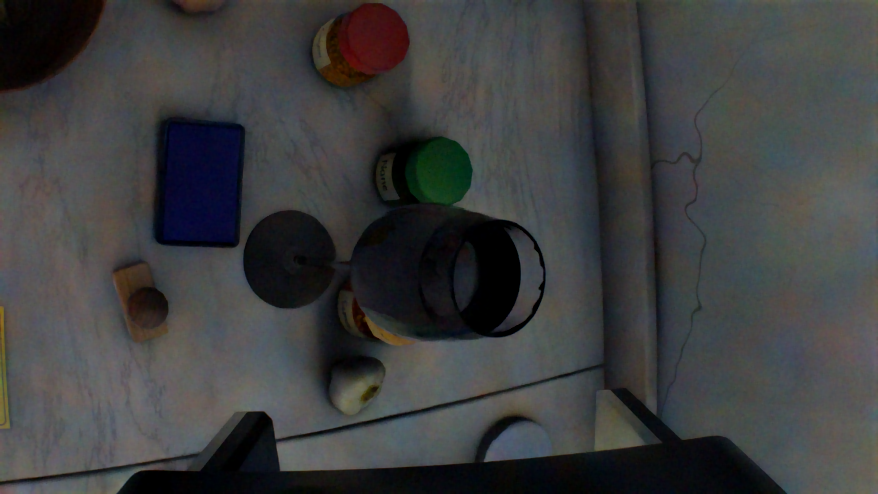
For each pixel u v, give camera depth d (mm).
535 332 635
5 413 391
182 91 462
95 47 427
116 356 437
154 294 398
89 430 424
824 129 480
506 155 617
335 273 527
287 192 506
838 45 459
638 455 91
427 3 572
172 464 456
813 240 496
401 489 87
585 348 671
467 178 513
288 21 505
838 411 478
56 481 410
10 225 398
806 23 482
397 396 556
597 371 681
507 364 618
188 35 463
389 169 517
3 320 393
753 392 552
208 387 472
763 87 525
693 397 611
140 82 445
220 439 135
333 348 526
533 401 635
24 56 393
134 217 445
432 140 498
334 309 527
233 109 483
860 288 461
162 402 454
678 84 604
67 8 405
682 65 598
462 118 591
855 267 464
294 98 509
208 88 472
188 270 466
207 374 472
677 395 628
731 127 558
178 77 460
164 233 445
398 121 557
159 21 451
